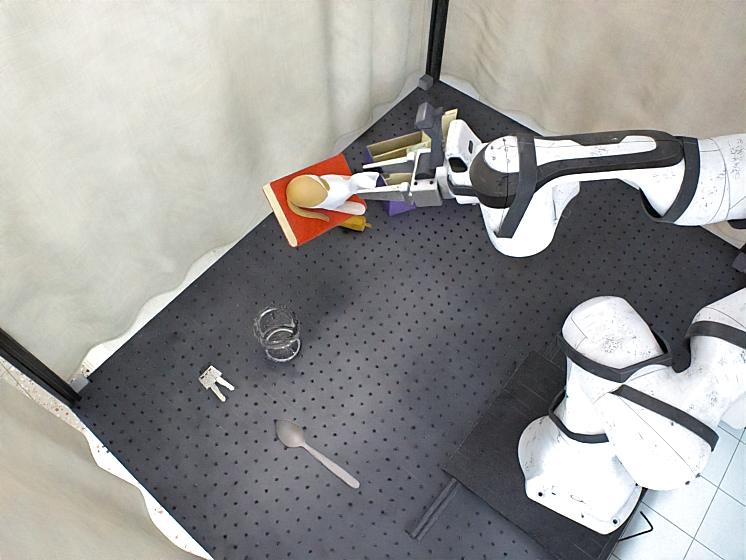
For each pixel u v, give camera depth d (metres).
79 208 0.896
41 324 0.964
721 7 0.953
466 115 1.466
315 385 1.093
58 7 0.673
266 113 1.143
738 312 0.648
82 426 1.909
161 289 1.178
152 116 0.908
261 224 1.287
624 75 1.183
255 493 0.990
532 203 0.707
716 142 0.690
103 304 1.045
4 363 2.024
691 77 1.079
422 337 1.145
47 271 0.911
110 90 0.811
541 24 1.245
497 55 1.359
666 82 1.136
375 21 1.250
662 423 0.635
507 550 0.940
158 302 1.863
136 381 1.095
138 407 1.068
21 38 0.663
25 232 0.827
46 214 0.834
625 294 1.195
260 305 1.182
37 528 0.400
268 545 0.945
